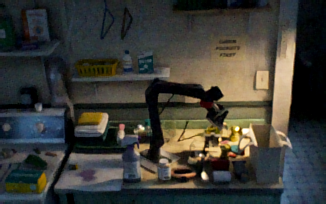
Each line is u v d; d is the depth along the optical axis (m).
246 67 2.590
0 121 2.645
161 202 2.271
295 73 5.406
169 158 2.432
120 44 2.579
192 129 2.758
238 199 2.236
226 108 2.707
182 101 2.706
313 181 3.727
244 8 2.311
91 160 2.460
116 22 2.527
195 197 2.247
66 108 2.663
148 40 2.559
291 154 4.141
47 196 2.234
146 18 2.426
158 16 2.497
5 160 2.479
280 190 2.157
